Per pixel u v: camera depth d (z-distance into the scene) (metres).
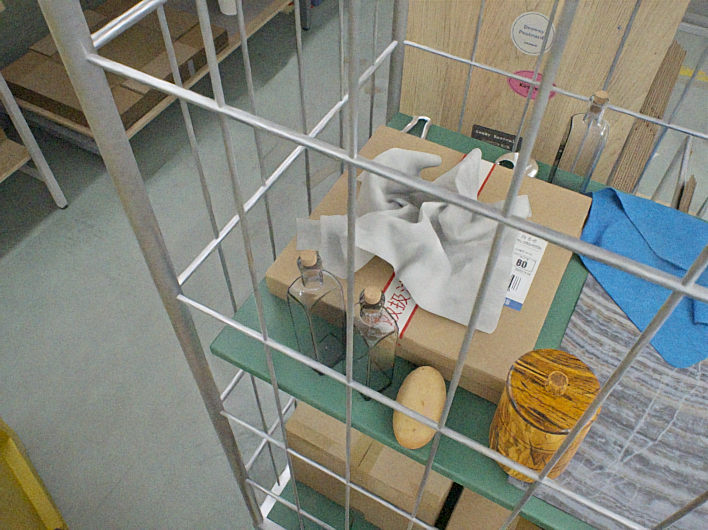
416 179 0.367
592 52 1.012
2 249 2.095
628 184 1.291
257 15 2.708
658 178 2.354
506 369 0.711
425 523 0.822
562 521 0.661
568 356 0.621
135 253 2.092
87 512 1.572
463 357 0.477
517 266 0.801
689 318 0.819
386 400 0.605
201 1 0.349
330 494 1.365
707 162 2.414
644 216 0.927
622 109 0.890
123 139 0.507
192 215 2.203
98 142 0.500
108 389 1.783
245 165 2.365
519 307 0.762
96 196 2.253
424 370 0.721
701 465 0.699
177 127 2.496
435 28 1.123
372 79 0.963
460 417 0.733
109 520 1.561
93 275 2.033
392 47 0.977
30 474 1.530
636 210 0.931
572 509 0.667
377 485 1.161
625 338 0.801
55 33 0.422
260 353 0.782
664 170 2.382
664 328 0.809
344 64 2.778
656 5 0.915
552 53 0.268
